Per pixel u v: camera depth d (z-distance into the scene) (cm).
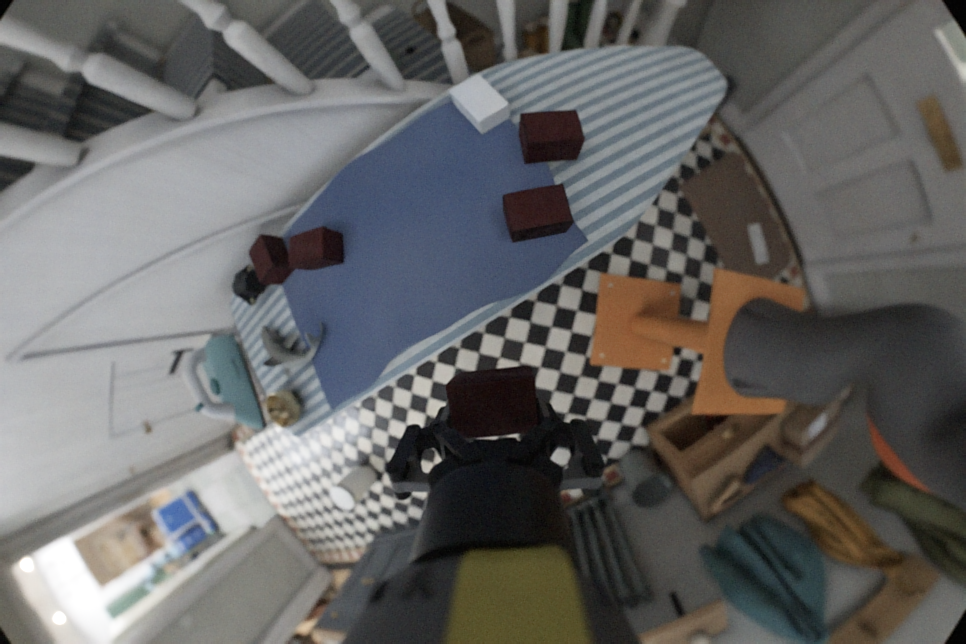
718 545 53.8
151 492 89.5
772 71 47.3
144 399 47.1
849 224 51.1
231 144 22.0
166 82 23.1
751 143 83.9
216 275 39.5
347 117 30.9
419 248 35.8
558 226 28.5
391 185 35.7
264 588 116.1
